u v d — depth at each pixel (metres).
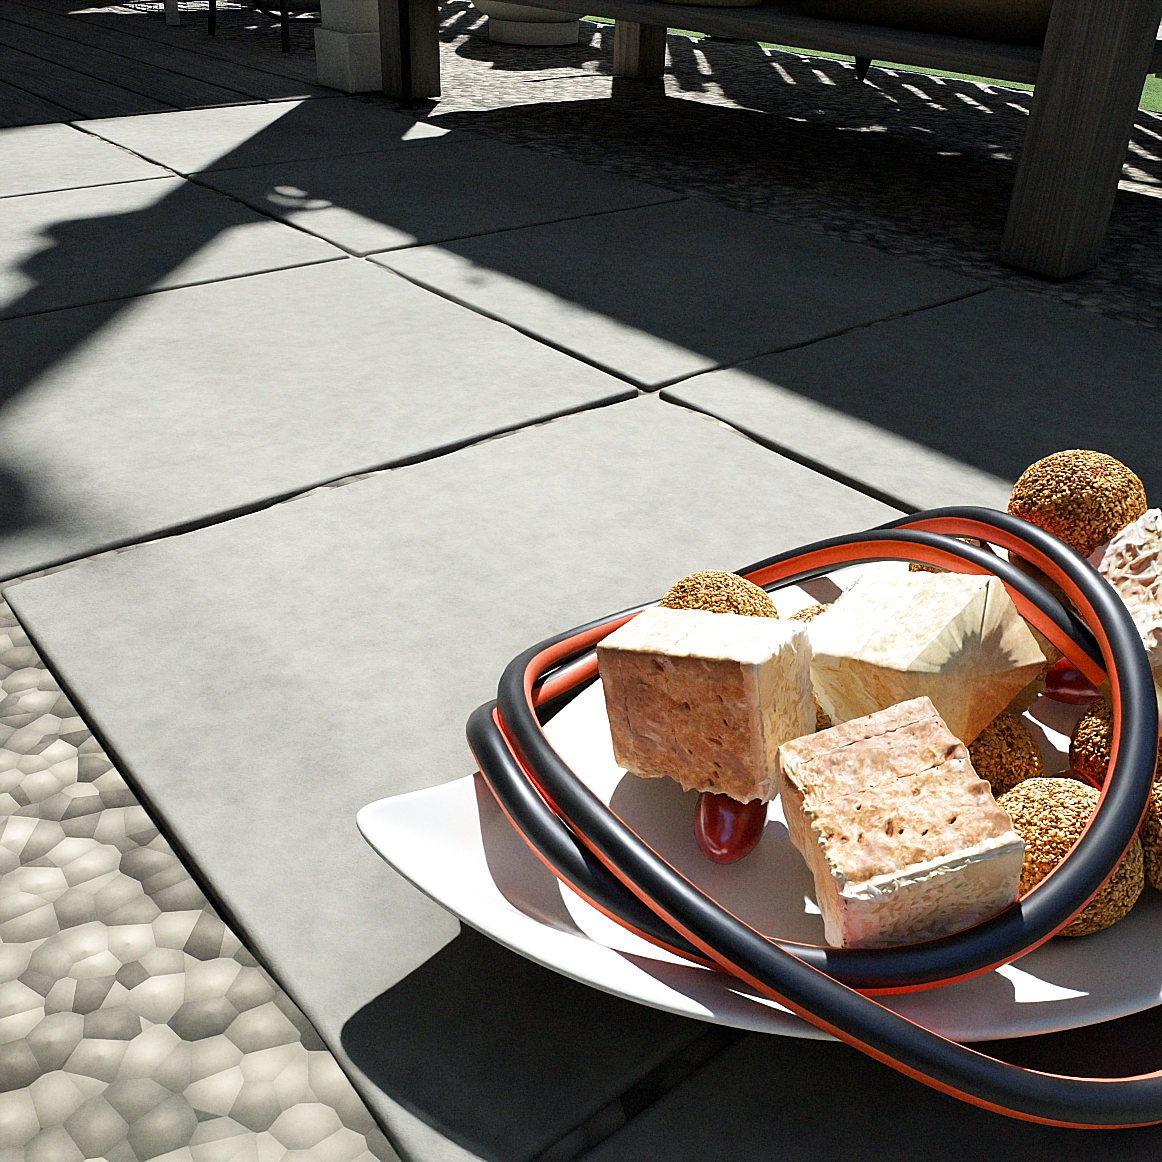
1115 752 0.352
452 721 0.484
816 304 0.988
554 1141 0.326
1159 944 0.359
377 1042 0.350
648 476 0.691
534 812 0.361
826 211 1.287
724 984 0.327
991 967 0.323
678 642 0.390
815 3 1.329
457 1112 0.331
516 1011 0.361
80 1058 0.343
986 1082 0.301
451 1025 0.356
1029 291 1.059
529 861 0.382
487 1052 0.348
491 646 0.533
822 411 0.783
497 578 0.585
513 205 1.253
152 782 0.446
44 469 0.672
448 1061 0.345
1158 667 0.398
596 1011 0.362
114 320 0.896
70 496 0.644
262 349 0.851
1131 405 0.812
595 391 0.801
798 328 0.932
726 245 1.142
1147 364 0.886
